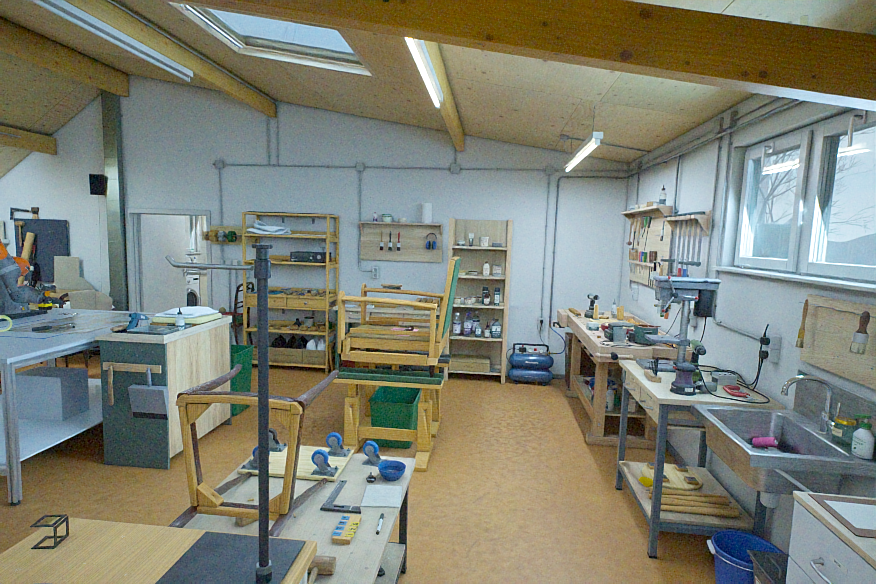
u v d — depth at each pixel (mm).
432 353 3640
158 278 6941
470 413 4740
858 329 1919
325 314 6251
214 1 1988
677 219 3786
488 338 5699
